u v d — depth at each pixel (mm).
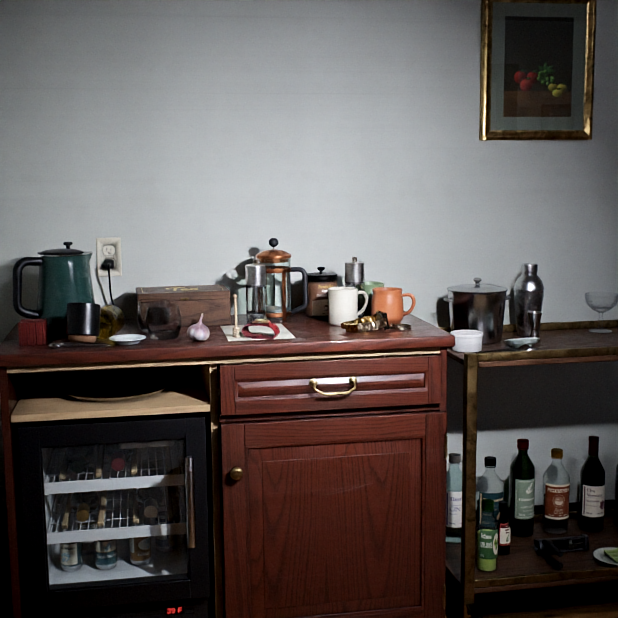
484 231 2858
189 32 2622
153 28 2604
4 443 2192
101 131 2618
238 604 2329
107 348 2207
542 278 2913
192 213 2694
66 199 2627
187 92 2644
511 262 2888
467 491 2434
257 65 2668
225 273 2736
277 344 2252
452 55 2764
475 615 2439
